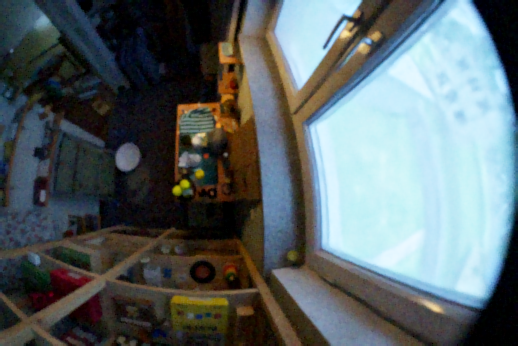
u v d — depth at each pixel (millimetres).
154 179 1898
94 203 1679
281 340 230
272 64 735
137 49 1576
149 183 1890
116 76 1927
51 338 128
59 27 831
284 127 651
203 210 1693
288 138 640
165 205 1827
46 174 869
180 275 829
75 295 327
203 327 405
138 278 828
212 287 808
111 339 400
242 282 808
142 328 438
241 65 972
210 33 1365
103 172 1682
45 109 844
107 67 1708
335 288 308
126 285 488
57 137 1037
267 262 538
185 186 947
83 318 375
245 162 890
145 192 1868
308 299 301
